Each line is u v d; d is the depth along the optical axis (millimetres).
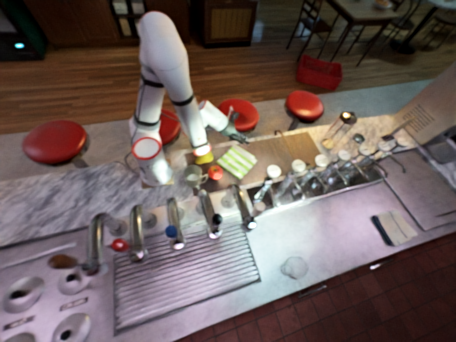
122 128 2271
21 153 1985
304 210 1045
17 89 2378
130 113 2393
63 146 1318
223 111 1641
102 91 2520
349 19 2806
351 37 4000
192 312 777
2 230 829
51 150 1294
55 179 957
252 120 1629
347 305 1645
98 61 2792
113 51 2939
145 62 659
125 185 981
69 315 728
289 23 4007
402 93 3231
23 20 2437
